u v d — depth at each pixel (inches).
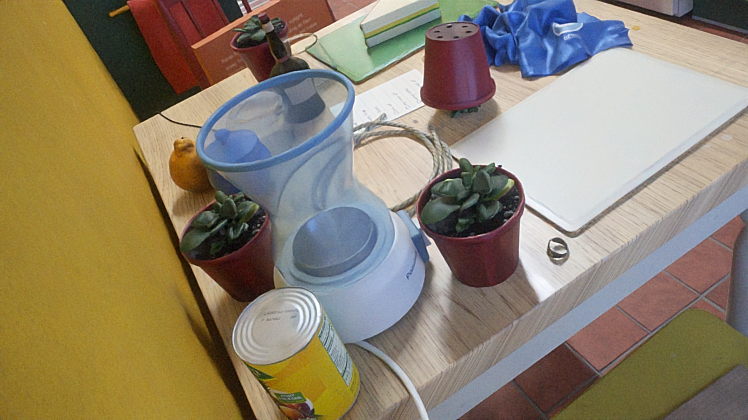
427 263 24.17
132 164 35.44
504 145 27.99
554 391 50.52
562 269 22.04
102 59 61.88
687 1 84.85
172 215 31.98
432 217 20.48
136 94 65.24
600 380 31.15
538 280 21.97
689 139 24.83
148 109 66.64
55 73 27.15
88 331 11.94
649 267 27.01
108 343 12.68
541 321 21.71
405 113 32.80
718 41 29.76
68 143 20.86
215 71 49.53
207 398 18.62
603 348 52.18
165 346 17.34
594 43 32.21
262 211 24.60
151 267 22.37
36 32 28.79
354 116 34.07
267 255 24.29
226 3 65.26
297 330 18.15
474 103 29.34
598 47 32.05
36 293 10.52
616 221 23.00
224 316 25.19
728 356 30.13
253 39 37.19
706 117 25.52
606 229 22.85
